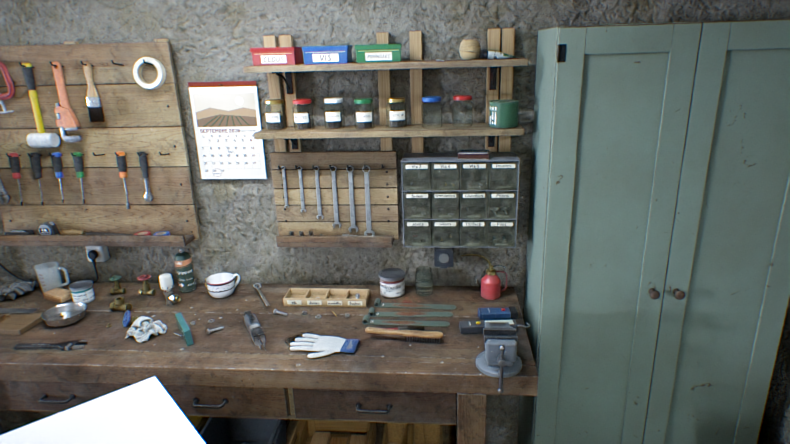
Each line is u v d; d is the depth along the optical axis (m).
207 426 2.137
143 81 1.999
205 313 2.079
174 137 2.109
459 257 2.218
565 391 1.935
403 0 1.925
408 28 1.954
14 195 2.252
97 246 2.297
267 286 2.301
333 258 2.274
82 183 2.207
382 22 1.954
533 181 2.003
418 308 2.066
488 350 1.598
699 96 1.567
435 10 1.925
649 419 1.932
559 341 1.863
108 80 2.059
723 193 1.659
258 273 2.329
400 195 2.163
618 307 1.812
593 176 1.676
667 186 1.659
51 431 1.475
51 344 1.864
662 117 1.595
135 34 2.046
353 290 2.171
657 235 1.711
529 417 2.097
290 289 2.187
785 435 1.900
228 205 2.251
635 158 1.648
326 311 2.066
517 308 2.046
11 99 2.117
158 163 2.150
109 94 2.076
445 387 1.666
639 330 1.823
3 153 2.195
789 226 1.666
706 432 1.938
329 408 1.744
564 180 1.680
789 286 1.728
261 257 2.305
